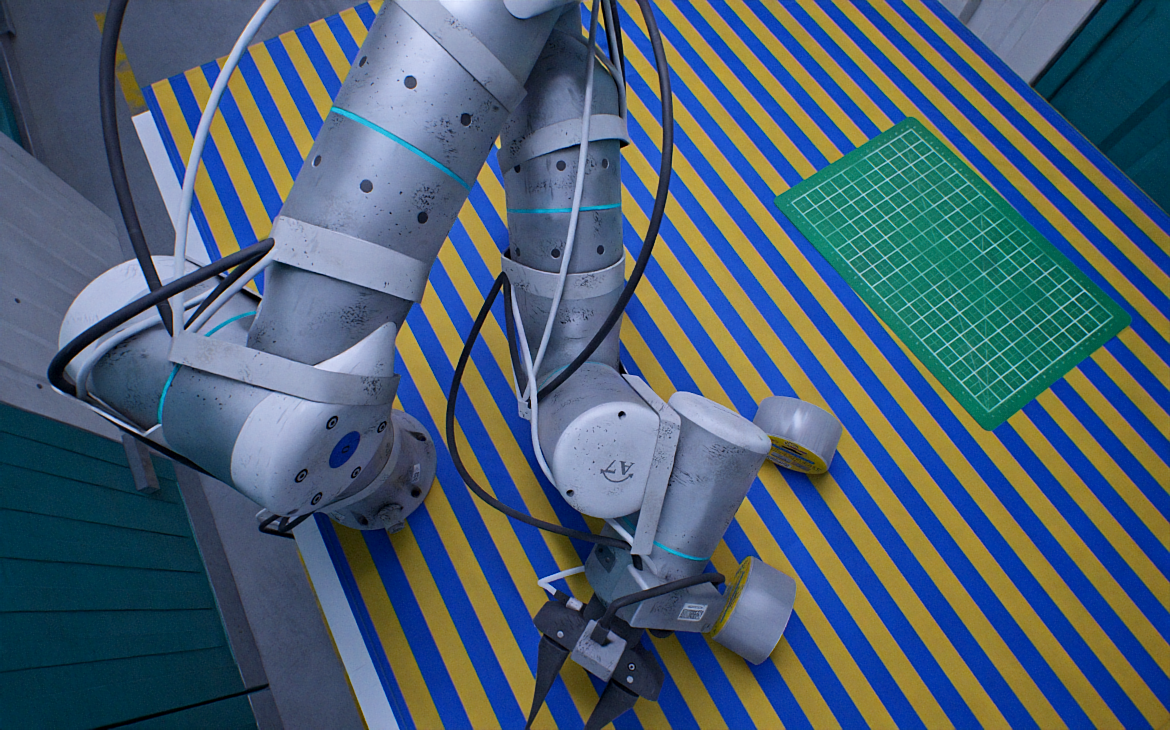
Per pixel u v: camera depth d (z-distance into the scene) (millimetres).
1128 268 907
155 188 1863
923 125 1001
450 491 787
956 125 1001
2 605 855
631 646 563
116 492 1213
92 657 955
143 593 1136
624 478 483
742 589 653
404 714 697
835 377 844
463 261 908
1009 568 755
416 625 730
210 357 382
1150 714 699
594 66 493
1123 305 885
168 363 394
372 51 388
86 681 927
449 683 708
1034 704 702
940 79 1036
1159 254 915
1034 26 1066
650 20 419
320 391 387
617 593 516
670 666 715
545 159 492
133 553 1165
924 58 1053
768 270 904
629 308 881
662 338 864
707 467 501
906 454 806
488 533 768
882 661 718
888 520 776
